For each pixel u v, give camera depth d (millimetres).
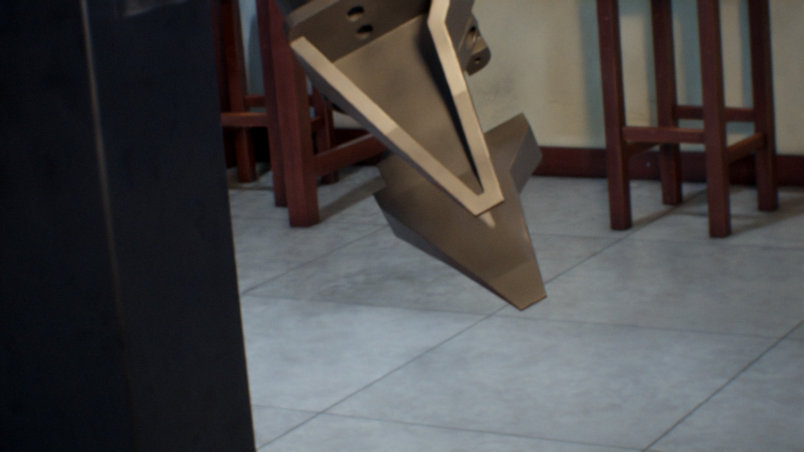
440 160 626
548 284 4061
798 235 4271
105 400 1987
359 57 646
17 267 2007
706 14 4201
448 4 630
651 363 3494
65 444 2031
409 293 4085
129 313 1961
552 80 5008
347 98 628
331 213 4862
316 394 3487
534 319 3824
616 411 3262
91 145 1918
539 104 5044
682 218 4509
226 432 2108
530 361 3567
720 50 4231
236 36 5207
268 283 4259
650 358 3523
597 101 4957
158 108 1985
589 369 3492
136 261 1967
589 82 4956
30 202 1977
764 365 3426
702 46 4224
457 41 641
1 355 2049
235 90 5243
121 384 1970
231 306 2106
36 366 2026
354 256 4426
